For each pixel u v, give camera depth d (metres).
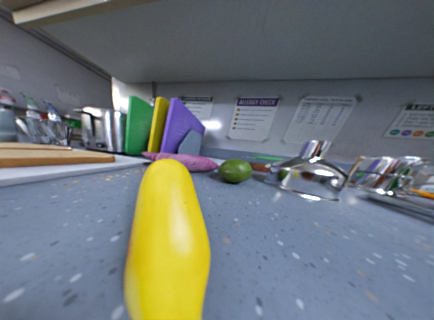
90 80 1.718
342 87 0.391
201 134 0.494
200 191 0.122
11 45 1.109
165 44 0.335
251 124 0.498
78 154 0.163
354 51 0.288
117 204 0.079
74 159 0.141
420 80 0.343
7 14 1.056
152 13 0.259
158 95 0.573
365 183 0.247
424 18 0.212
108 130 0.289
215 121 0.537
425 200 0.223
